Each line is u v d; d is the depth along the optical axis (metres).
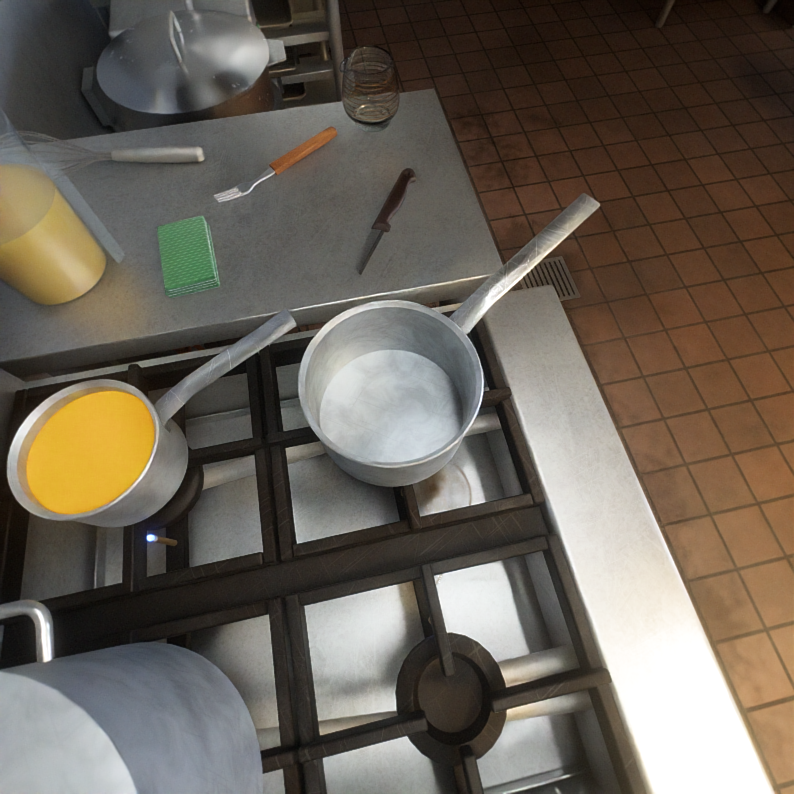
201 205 0.659
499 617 0.625
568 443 0.532
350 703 0.585
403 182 0.659
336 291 0.597
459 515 0.491
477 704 0.466
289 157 0.681
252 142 0.713
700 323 1.647
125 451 0.443
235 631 0.618
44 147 0.709
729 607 1.269
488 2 2.490
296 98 1.581
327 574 0.495
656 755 0.412
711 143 2.032
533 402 0.554
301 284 0.602
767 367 1.574
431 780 0.552
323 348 0.473
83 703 0.256
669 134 2.056
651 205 1.881
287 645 0.449
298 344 0.578
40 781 0.227
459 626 0.620
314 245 0.628
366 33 2.375
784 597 1.279
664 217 1.854
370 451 0.504
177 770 0.273
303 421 0.742
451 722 0.460
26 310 0.586
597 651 0.440
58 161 0.688
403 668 0.466
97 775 0.229
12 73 0.891
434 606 0.444
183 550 0.569
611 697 0.423
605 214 1.861
